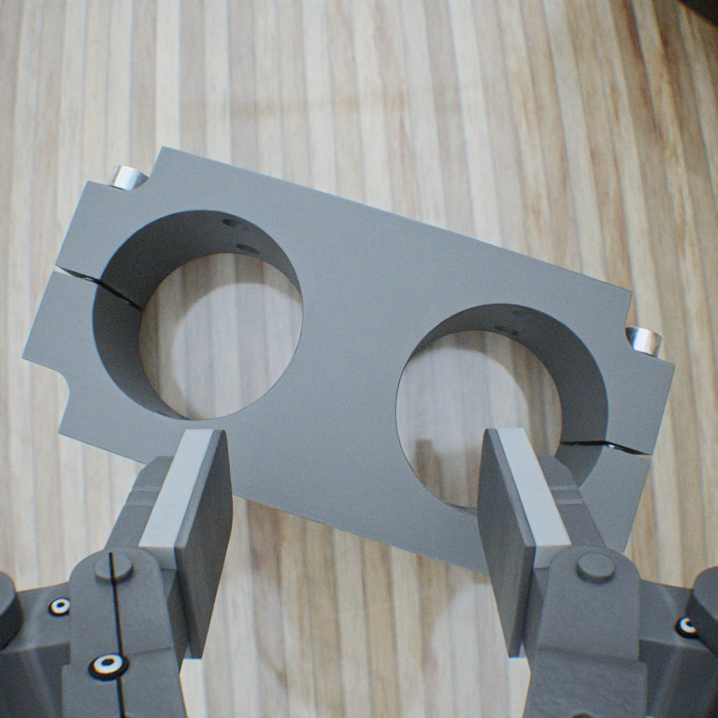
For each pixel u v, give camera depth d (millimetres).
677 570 204
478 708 200
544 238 217
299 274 174
